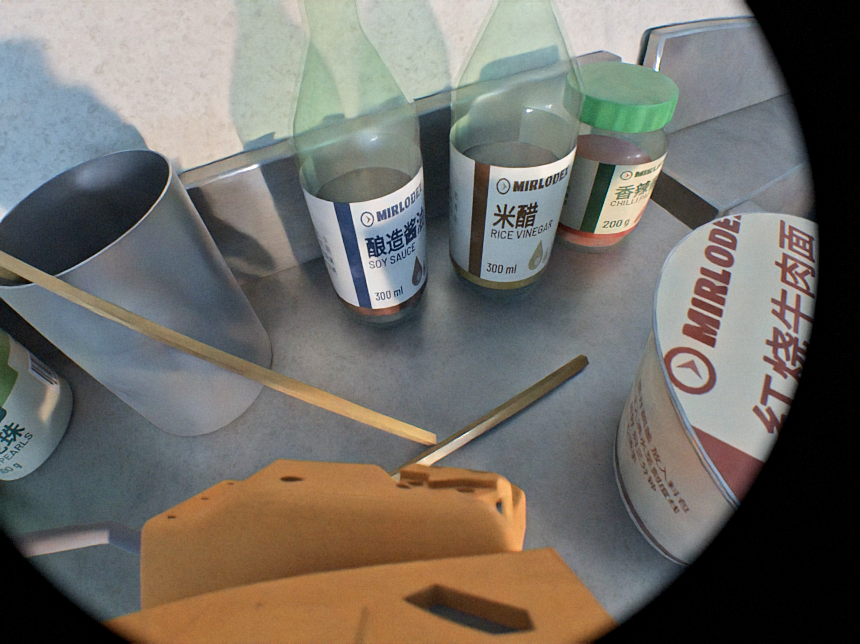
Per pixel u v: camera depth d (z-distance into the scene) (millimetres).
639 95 191
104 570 162
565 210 244
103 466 201
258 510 61
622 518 151
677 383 96
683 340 104
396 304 223
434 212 300
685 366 98
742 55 301
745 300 108
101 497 189
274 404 216
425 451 184
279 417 210
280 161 232
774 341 96
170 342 132
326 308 258
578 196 231
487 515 58
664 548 129
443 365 218
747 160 298
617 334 213
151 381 165
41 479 198
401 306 227
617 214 228
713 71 302
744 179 282
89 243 195
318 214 186
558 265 254
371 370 222
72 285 123
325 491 63
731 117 346
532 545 151
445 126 253
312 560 58
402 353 227
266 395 221
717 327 104
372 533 58
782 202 309
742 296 109
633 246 255
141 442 210
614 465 165
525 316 231
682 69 289
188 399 183
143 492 189
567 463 172
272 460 194
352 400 211
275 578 58
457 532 57
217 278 178
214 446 203
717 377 94
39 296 121
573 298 234
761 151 303
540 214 189
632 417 139
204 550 60
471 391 205
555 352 212
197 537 61
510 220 191
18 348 204
